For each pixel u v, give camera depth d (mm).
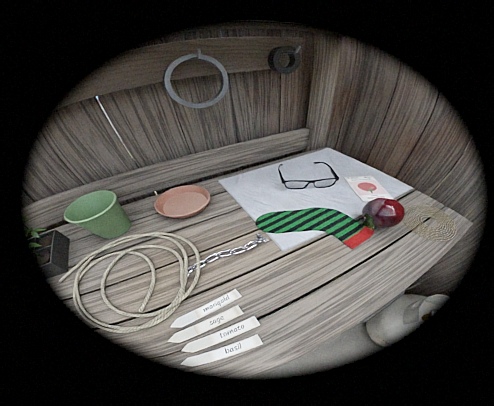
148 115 437
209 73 379
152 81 343
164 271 342
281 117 616
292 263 345
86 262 351
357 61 566
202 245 386
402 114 580
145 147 491
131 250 371
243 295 303
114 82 311
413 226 391
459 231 368
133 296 304
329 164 600
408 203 447
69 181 454
